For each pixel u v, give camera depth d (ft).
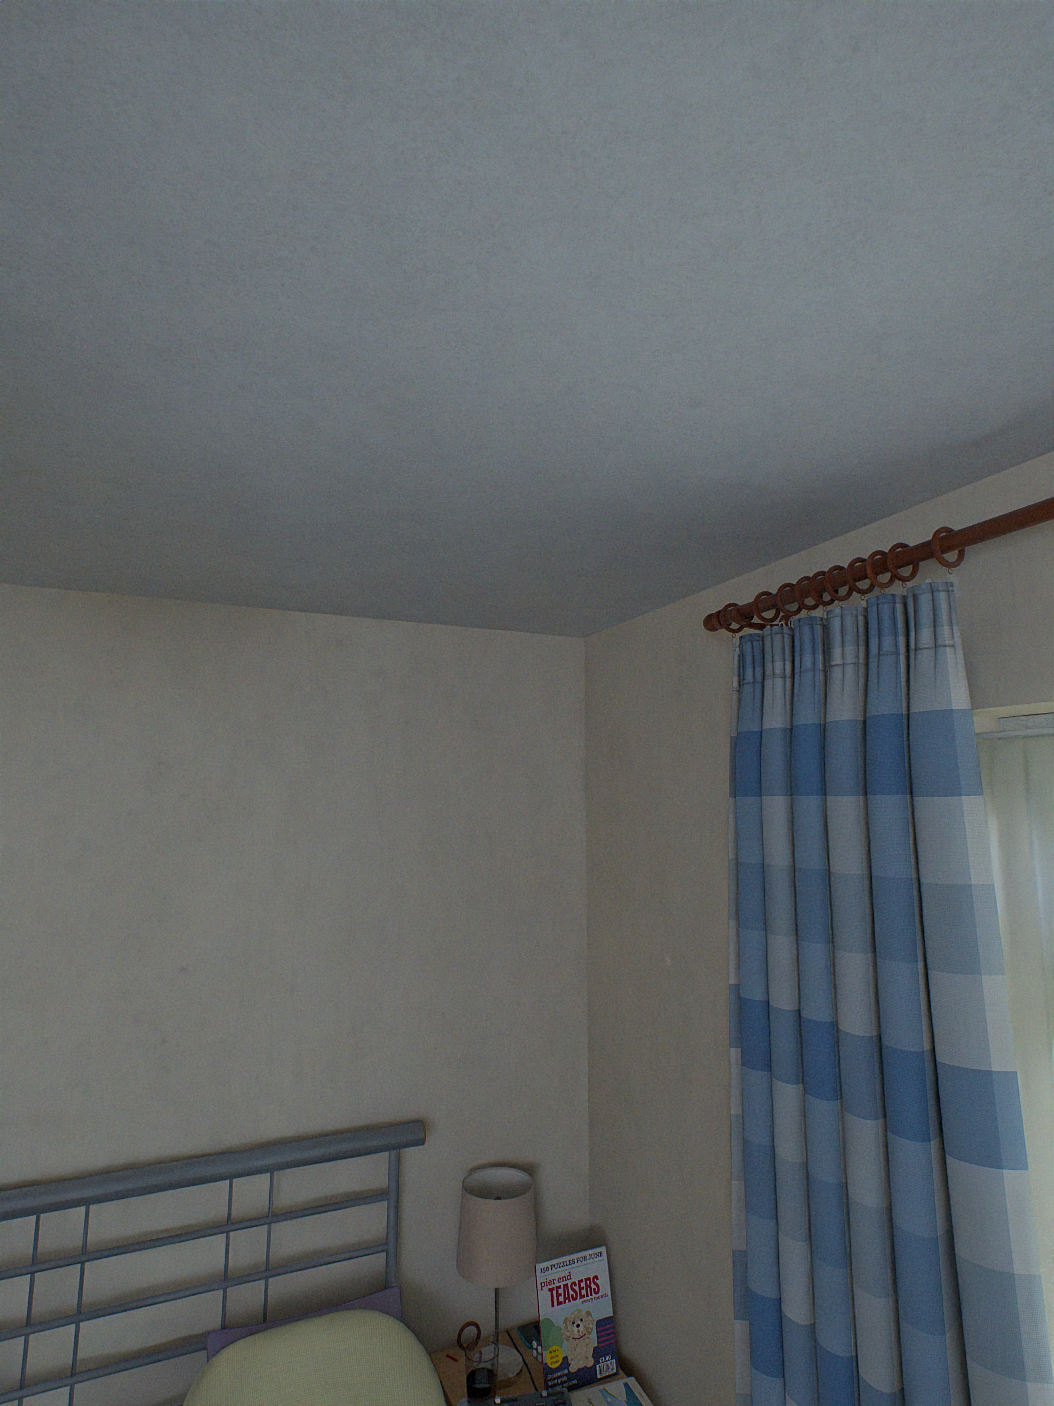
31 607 5.841
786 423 3.323
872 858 3.747
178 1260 5.751
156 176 2.040
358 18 1.634
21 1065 5.517
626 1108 6.511
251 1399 5.016
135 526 4.582
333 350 2.797
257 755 6.328
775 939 4.299
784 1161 4.162
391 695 6.804
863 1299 3.687
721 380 2.987
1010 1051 3.312
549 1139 6.911
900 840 3.643
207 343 2.763
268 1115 6.075
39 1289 5.428
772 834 4.365
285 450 3.586
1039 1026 3.675
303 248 2.291
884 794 3.698
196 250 2.305
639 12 1.620
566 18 1.631
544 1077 6.955
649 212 2.149
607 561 5.202
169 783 6.061
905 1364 3.465
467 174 2.022
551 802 7.273
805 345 2.764
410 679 6.885
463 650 7.105
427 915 6.713
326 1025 6.305
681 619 6.150
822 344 2.759
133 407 3.211
